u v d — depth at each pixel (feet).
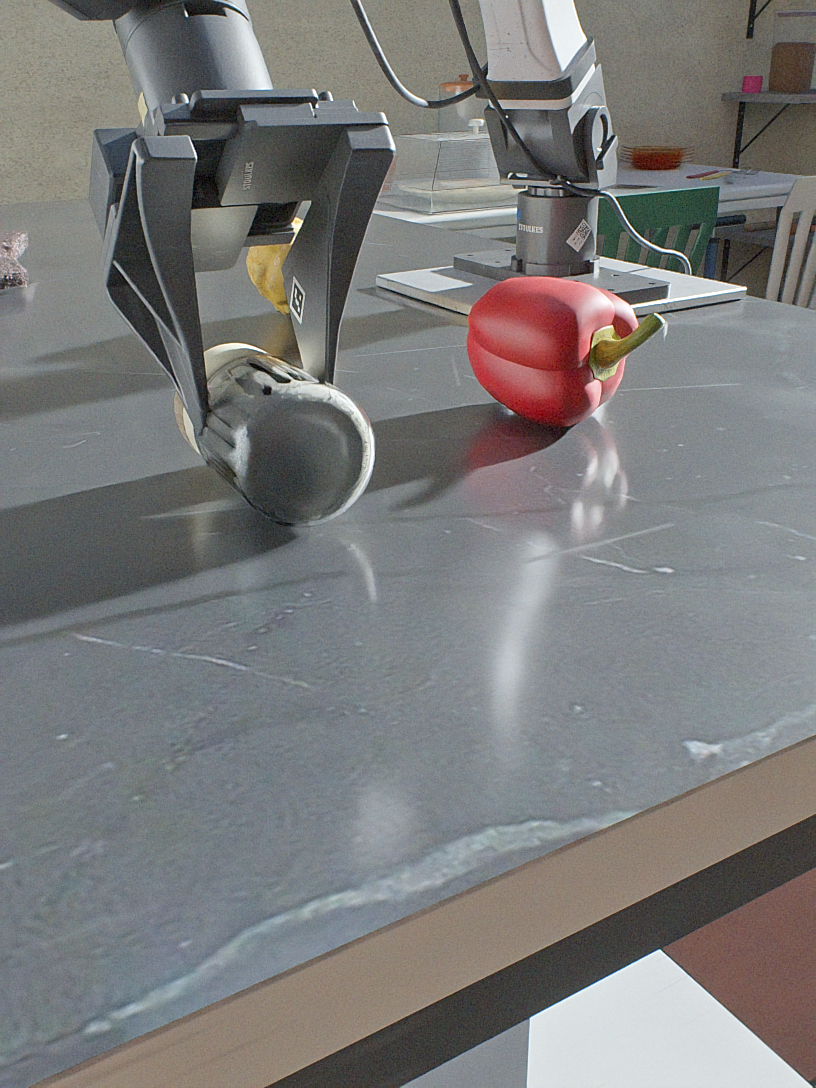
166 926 0.824
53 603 1.308
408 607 1.288
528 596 1.310
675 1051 3.201
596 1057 3.185
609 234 6.417
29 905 0.846
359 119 1.421
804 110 11.693
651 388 2.095
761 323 2.568
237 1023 0.776
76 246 3.701
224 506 1.580
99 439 1.859
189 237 1.406
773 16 11.036
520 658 1.177
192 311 1.456
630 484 1.639
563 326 1.776
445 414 1.963
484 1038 0.990
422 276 2.990
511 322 1.820
